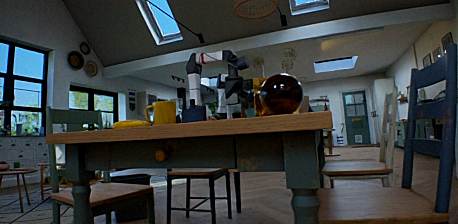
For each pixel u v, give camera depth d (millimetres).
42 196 2971
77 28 5878
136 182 2234
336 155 6312
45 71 5261
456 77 639
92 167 831
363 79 9466
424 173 3155
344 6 4342
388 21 4131
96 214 1091
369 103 9300
